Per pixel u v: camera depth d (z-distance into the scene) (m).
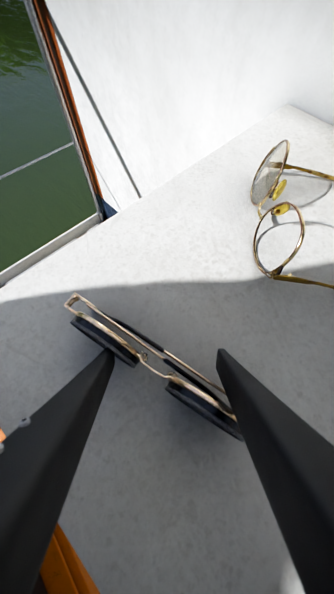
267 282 0.178
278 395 0.143
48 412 0.065
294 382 0.147
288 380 0.147
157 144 0.529
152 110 0.474
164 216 0.204
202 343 0.155
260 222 0.191
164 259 0.184
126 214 0.203
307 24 0.243
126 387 0.142
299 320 0.165
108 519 0.115
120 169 0.725
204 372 0.147
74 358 0.148
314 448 0.056
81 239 0.189
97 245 0.187
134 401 0.138
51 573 0.462
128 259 0.182
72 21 0.475
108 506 0.117
